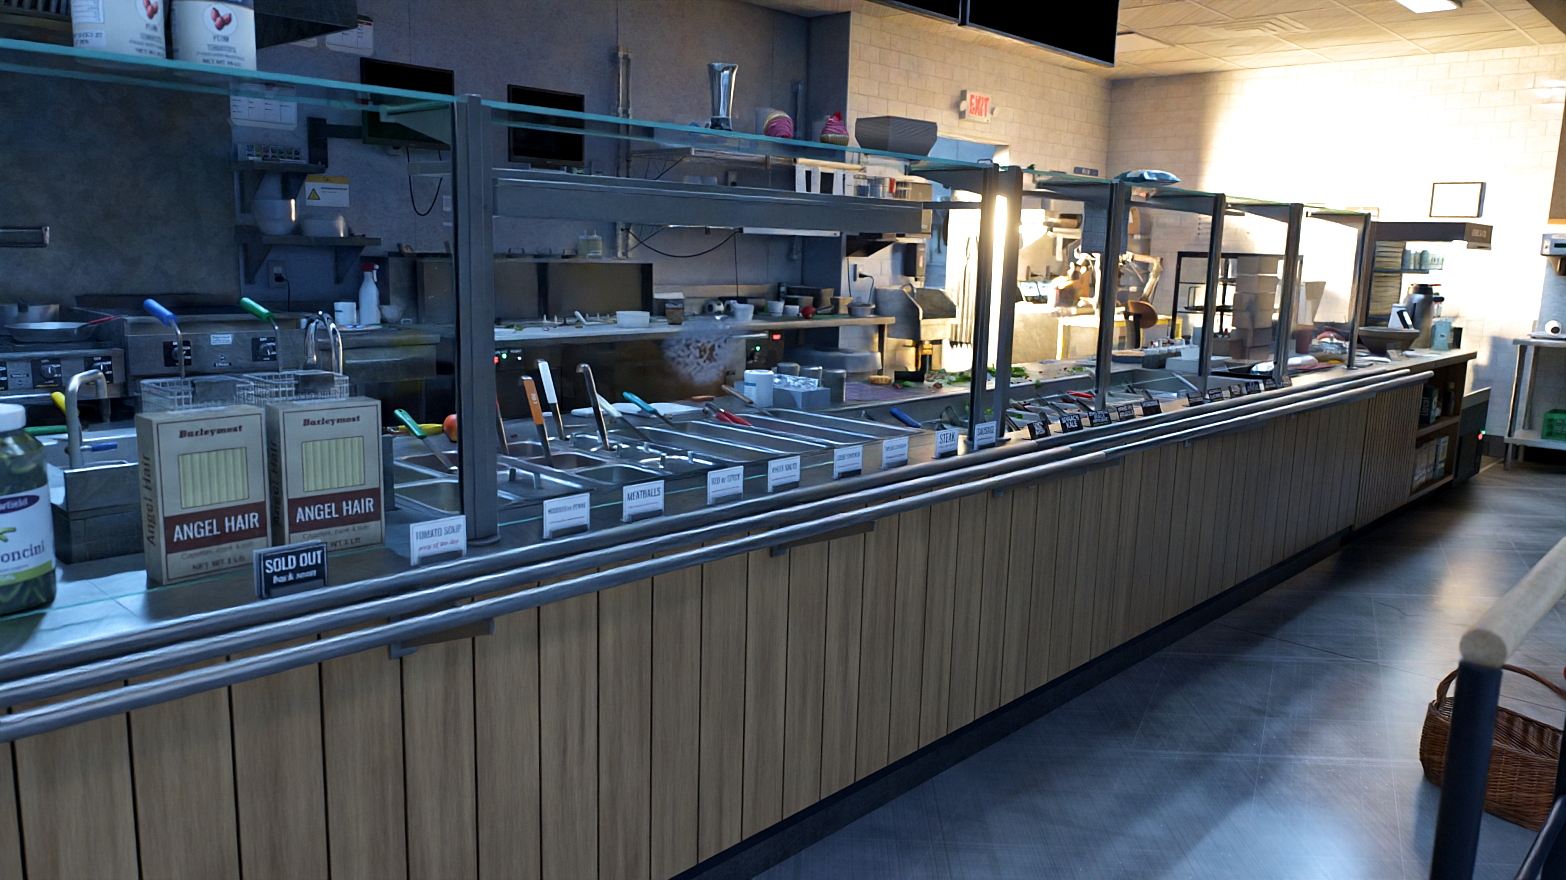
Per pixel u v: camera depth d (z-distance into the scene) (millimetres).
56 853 1319
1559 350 7406
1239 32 7043
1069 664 3180
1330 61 8153
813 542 2112
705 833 2148
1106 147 9413
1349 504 4967
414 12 5185
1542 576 1283
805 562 2257
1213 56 8146
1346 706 3340
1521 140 7428
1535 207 7414
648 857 2043
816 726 2357
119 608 1423
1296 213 4192
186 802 1422
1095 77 9122
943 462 2468
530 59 5666
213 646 1271
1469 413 6474
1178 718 3220
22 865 1311
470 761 1730
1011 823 2604
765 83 6892
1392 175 7976
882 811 2643
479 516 1767
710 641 2086
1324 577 4684
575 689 1864
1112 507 3241
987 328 2764
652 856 2051
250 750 1473
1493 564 4960
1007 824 2599
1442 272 6586
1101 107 9260
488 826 1771
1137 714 3240
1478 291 7688
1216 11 6631
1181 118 8973
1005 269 2801
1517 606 1171
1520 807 2640
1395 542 5298
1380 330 5658
